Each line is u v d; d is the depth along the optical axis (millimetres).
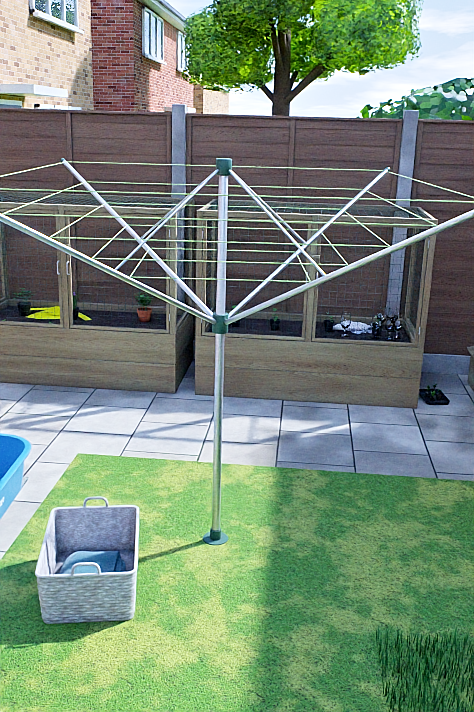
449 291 5672
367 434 4644
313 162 5496
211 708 2430
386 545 3410
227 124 5476
